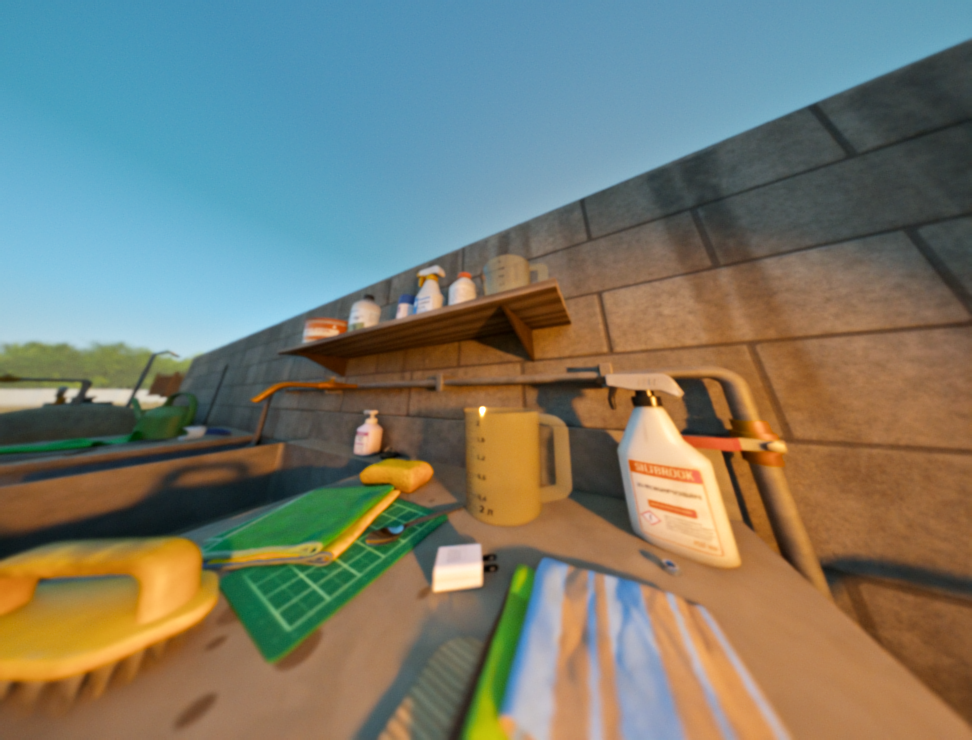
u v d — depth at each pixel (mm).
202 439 962
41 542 417
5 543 392
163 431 987
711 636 142
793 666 128
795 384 300
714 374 304
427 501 330
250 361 1548
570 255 526
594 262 491
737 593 175
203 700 116
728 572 195
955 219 274
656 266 427
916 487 238
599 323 449
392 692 119
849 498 256
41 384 22337
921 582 223
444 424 531
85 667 115
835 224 323
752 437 267
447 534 252
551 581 175
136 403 1106
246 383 1461
